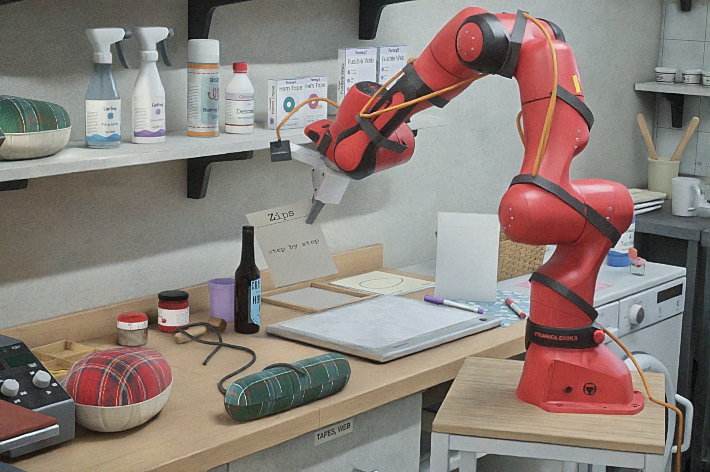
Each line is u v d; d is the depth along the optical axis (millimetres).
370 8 3389
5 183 2477
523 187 2335
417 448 2775
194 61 2849
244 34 3109
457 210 3888
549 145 2355
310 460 2506
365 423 2623
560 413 2370
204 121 2869
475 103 3881
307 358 2501
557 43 2387
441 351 2835
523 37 2403
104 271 2882
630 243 3741
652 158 4580
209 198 3097
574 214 2340
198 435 2294
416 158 3697
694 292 4099
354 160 2678
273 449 2418
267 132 2997
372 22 3391
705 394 4128
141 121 2740
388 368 2705
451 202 3858
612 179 4587
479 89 3887
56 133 2505
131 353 2330
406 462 2751
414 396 2739
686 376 4150
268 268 3280
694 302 4109
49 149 2509
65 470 2122
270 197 3258
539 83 2371
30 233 2716
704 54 4609
